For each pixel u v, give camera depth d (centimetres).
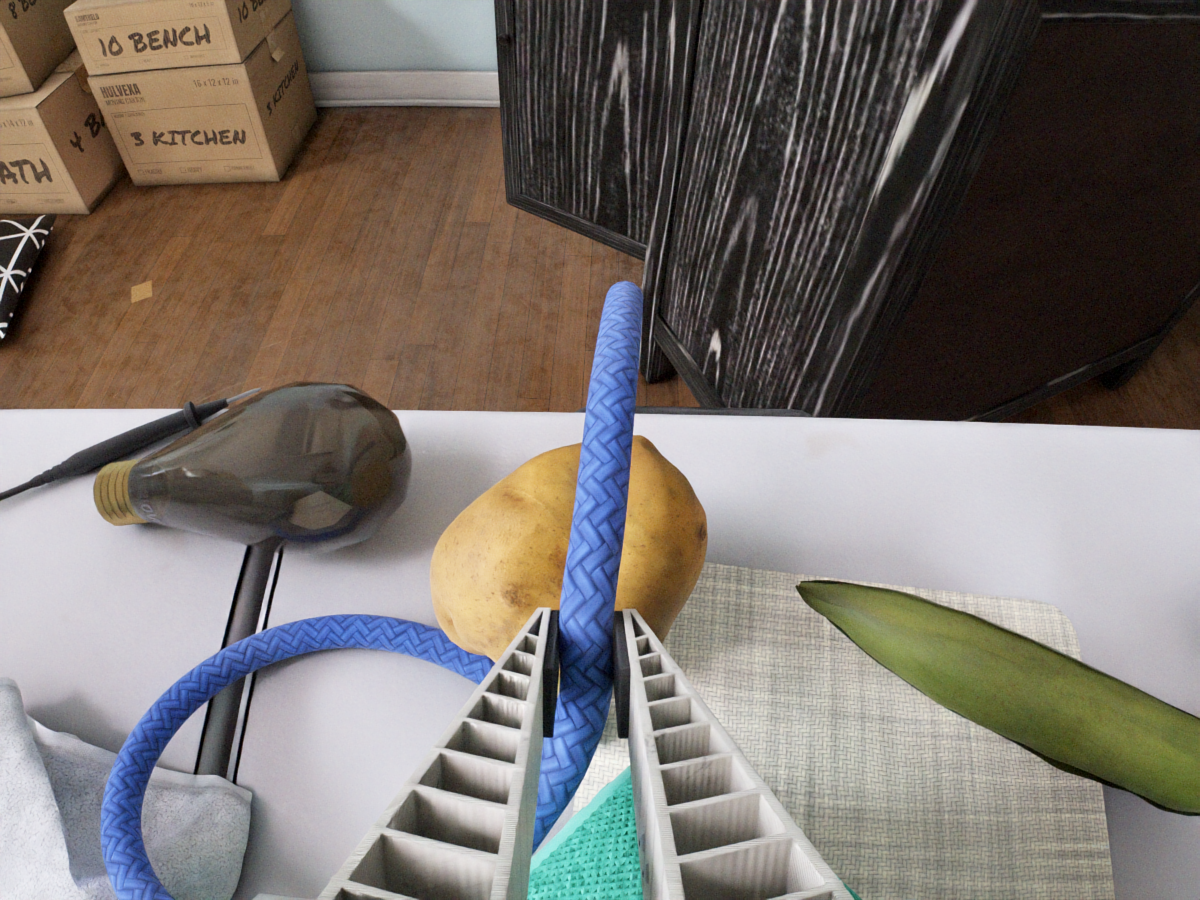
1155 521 29.3
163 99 141.3
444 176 163.4
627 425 16.5
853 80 59.0
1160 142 66.4
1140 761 19.8
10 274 131.4
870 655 24.7
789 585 26.7
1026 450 31.2
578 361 131.6
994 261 70.9
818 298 75.6
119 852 16.3
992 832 21.7
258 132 149.8
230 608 25.3
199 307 136.5
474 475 29.2
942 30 47.6
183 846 18.4
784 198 74.8
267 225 151.7
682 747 10.4
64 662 23.6
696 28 76.6
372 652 24.8
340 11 161.6
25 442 29.0
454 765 9.4
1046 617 26.3
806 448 30.7
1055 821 21.8
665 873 7.0
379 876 7.4
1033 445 31.4
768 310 85.6
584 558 15.0
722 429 31.1
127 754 19.2
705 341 103.9
